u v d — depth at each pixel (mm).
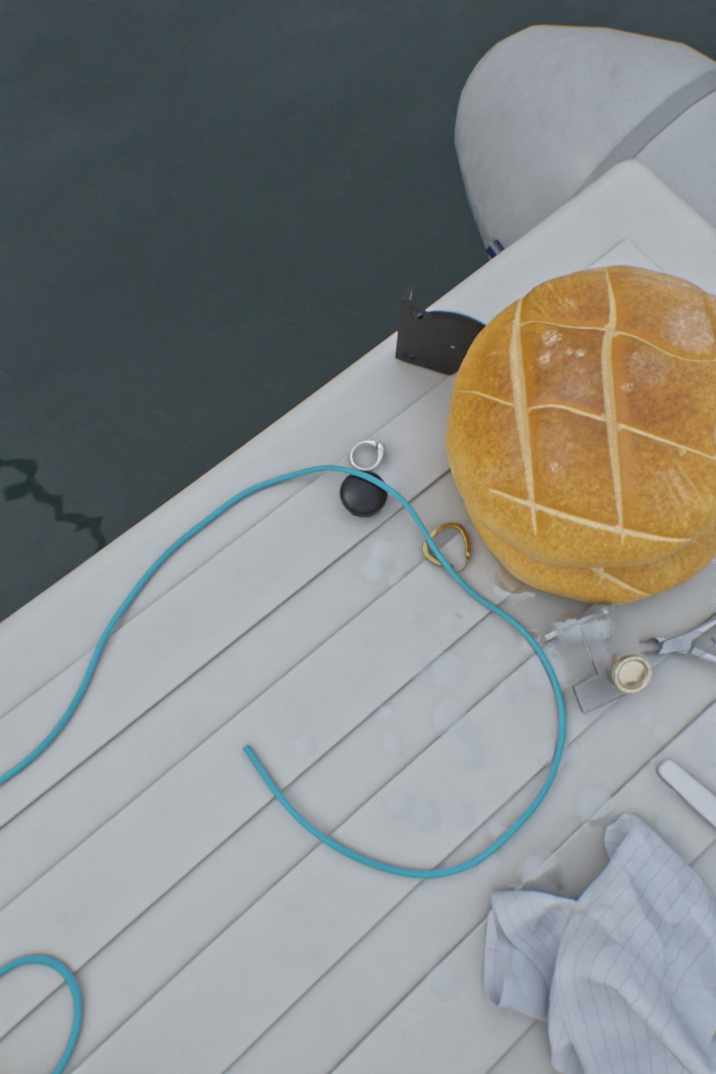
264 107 1791
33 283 1663
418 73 1819
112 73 1811
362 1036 400
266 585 459
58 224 1703
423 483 478
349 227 1708
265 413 1587
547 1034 401
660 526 359
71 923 410
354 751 437
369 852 420
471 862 414
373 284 1670
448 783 429
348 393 497
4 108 1781
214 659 450
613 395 363
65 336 1630
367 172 1747
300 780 432
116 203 1719
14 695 444
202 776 430
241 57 1827
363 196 1730
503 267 524
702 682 449
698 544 426
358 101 1797
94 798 429
